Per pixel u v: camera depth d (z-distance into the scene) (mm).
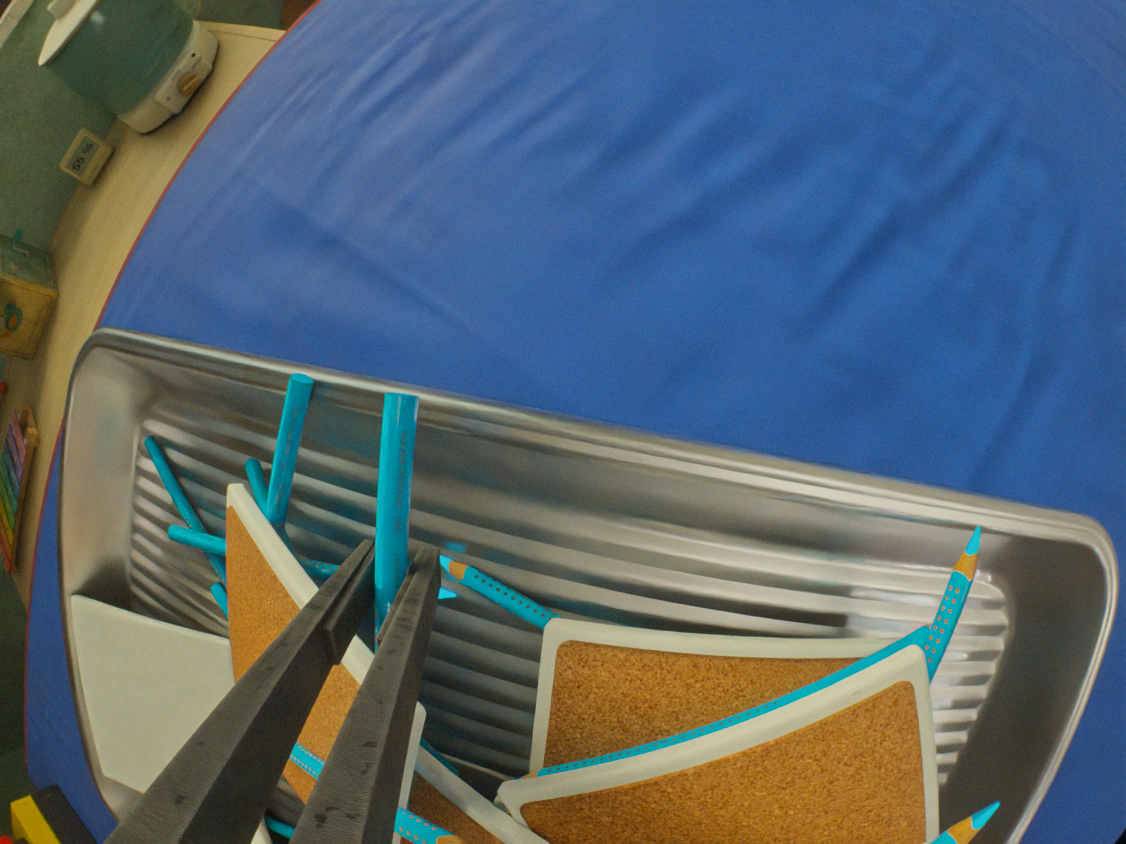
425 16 187
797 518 121
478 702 151
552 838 96
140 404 188
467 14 182
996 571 122
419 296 170
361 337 172
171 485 176
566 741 123
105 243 474
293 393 123
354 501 165
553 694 125
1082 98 123
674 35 164
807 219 149
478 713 150
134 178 477
